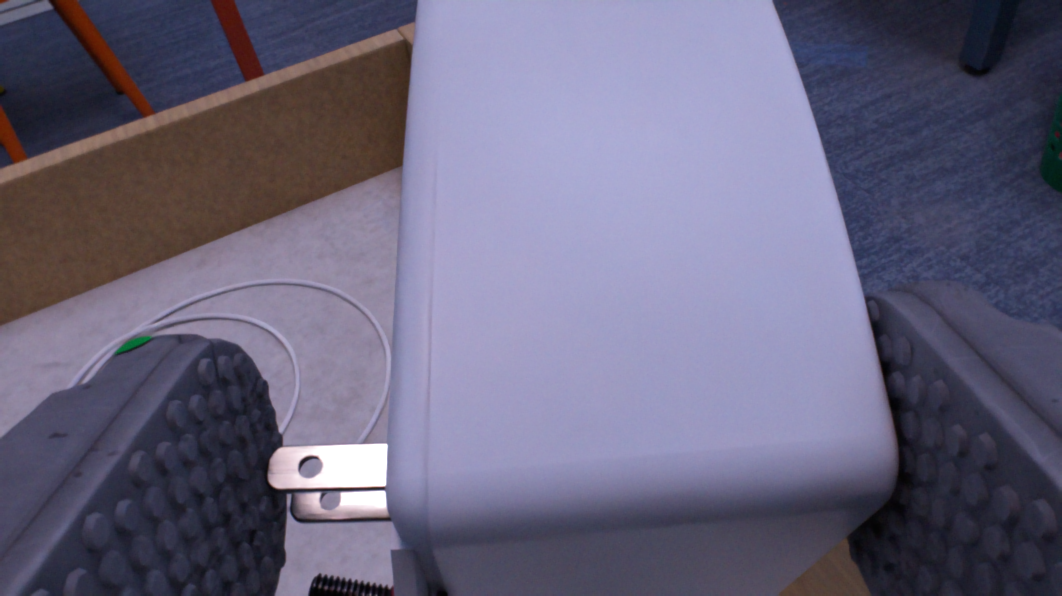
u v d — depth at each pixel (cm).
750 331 8.6
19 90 190.3
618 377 8.3
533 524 7.9
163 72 187.5
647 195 9.4
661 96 10.3
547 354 8.4
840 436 8.2
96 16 214.1
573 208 9.3
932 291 8.5
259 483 10.0
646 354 8.4
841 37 161.5
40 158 49.4
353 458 10.3
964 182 127.8
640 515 8.0
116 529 7.0
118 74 156.4
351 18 194.5
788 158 9.8
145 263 55.7
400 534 8.5
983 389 6.9
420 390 8.3
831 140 139.3
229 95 51.9
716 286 8.9
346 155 57.8
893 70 151.4
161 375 8.3
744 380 8.4
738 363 8.5
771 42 11.1
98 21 211.8
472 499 7.8
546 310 8.6
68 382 49.3
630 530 8.2
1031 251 116.1
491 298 8.6
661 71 10.6
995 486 6.7
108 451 7.1
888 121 141.0
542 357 8.4
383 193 58.4
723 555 9.5
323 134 55.9
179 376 8.3
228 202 55.8
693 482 8.0
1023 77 144.9
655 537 8.5
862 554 9.9
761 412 8.2
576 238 9.1
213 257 55.8
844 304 8.8
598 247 9.0
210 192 54.7
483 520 7.8
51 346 51.7
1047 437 6.3
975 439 6.8
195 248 56.8
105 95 183.3
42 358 51.0
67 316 53.5
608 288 8.8
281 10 202.5
